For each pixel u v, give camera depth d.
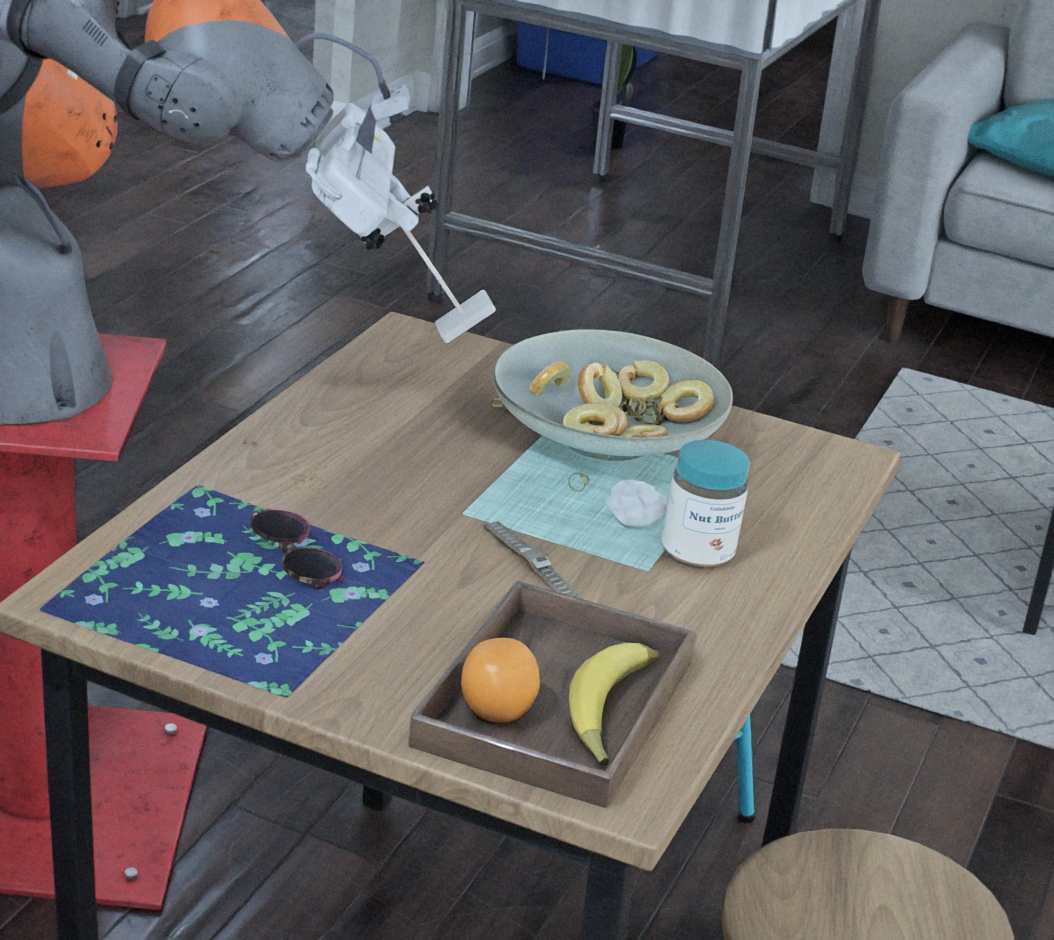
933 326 4.635
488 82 5.976
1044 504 3.880
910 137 4.219
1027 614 3.414
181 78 1.835
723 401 2.276
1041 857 2.890
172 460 3.712
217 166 5.124
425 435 2.266
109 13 1.874
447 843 2.802
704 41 3.931
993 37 4.720
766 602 2.015
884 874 2.114
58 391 2.413
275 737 1.832
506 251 4.783
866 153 5.197
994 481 3.947
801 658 2.444
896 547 3.671
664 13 3.933
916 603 3.499
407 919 2.649
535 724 1.782
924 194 4.260
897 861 2.134
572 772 1.686
